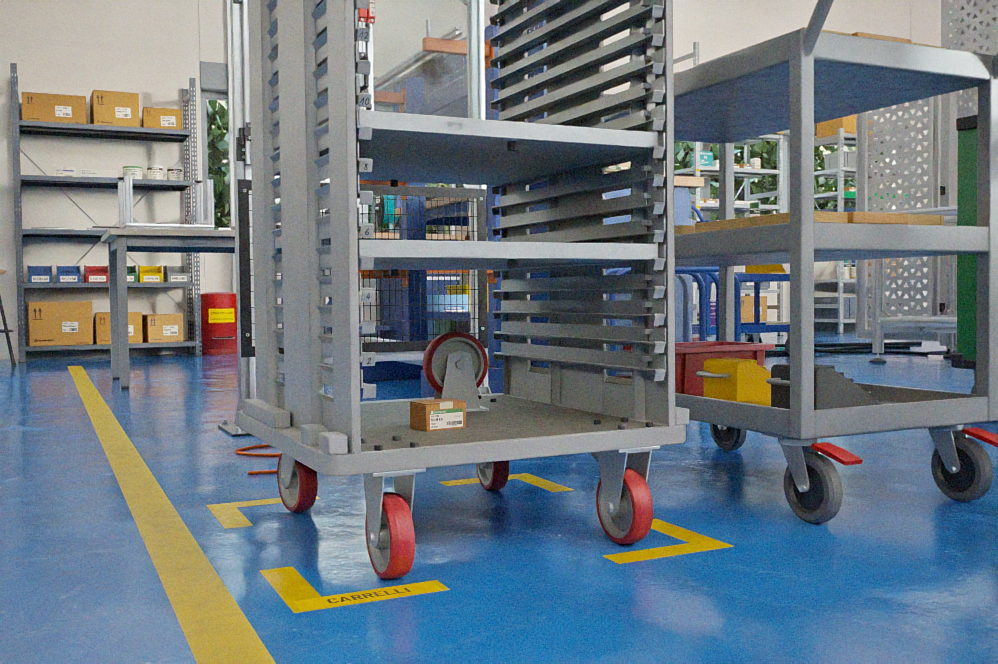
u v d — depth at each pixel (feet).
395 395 13.273
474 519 5.851
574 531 5.524
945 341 20.483
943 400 5.962
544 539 5.351
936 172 20.409
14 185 21.213
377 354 10.500
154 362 20.887
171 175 23.056
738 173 30.089
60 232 21.636
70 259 22.992
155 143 23.738
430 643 3.768
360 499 6.469
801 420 5.468
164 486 7.002
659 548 5.128
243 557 5.054
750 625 3.929
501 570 4.758
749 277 20.010
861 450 8.217
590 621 4.000
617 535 5.213
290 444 4.924
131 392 14.161
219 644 3.781
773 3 31.830
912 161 20.844
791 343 5.520
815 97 6.506
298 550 5.181
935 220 6.205
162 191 23.838
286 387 5.447
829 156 31.739
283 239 5.420
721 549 5.098
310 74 4.932
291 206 5.243
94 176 22.167
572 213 5.982
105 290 23.340
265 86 5.783
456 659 3.599
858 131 21.891
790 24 32.160
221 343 23.455
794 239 5.476
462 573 4.714
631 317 5.445
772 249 5.653
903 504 6.120
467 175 6.208
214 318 23.399
